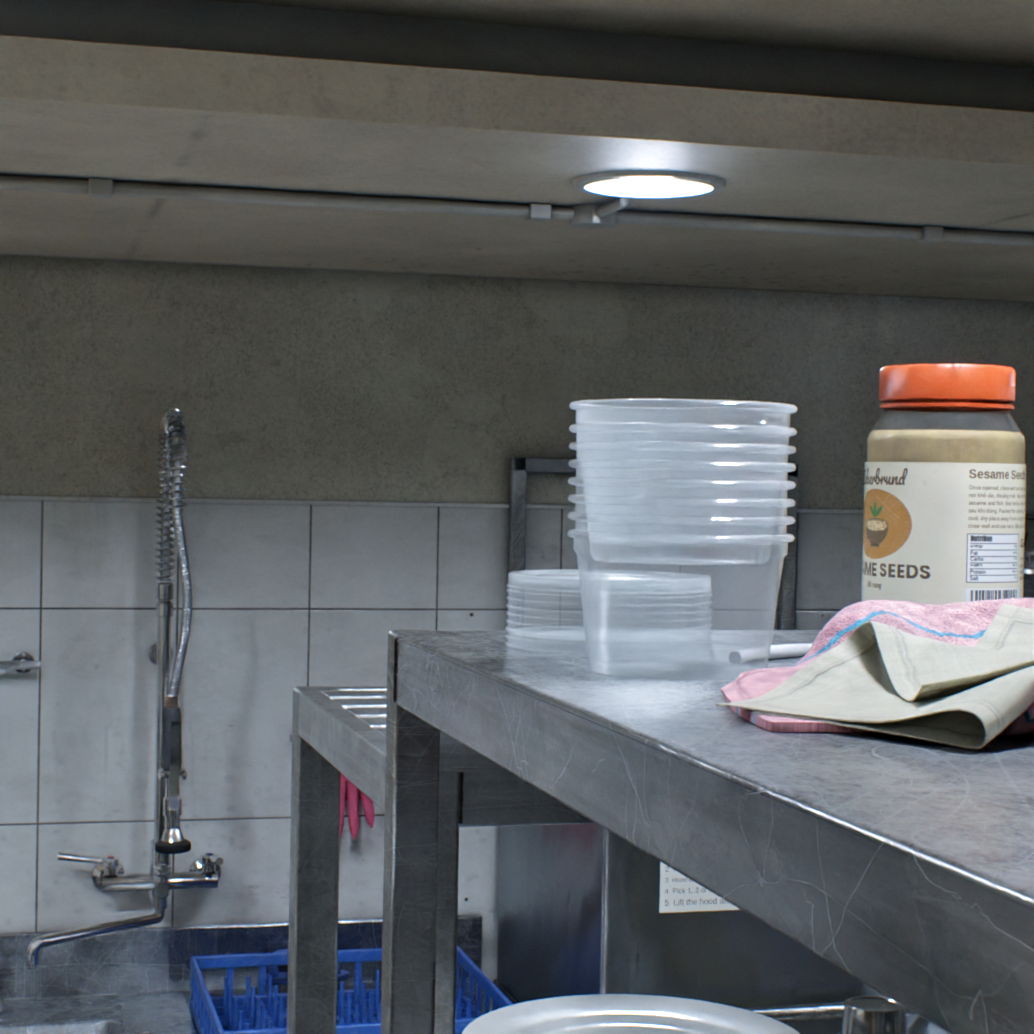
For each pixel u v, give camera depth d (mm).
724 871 654
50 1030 3429
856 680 824
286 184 2642
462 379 3787
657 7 2233
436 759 1215
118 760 3634
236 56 2126
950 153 2345
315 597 3722
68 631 3606
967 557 1100
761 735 747
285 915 3721
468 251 3372
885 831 543
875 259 3374
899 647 829
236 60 2126
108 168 2534
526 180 2567
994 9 2212
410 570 3767
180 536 3342
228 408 3674
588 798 807
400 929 1212
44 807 3602
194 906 3676
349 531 3735
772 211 2811
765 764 670
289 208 2877
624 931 3121
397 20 2296
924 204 2713
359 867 3755
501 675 962
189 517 3658
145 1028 3404
